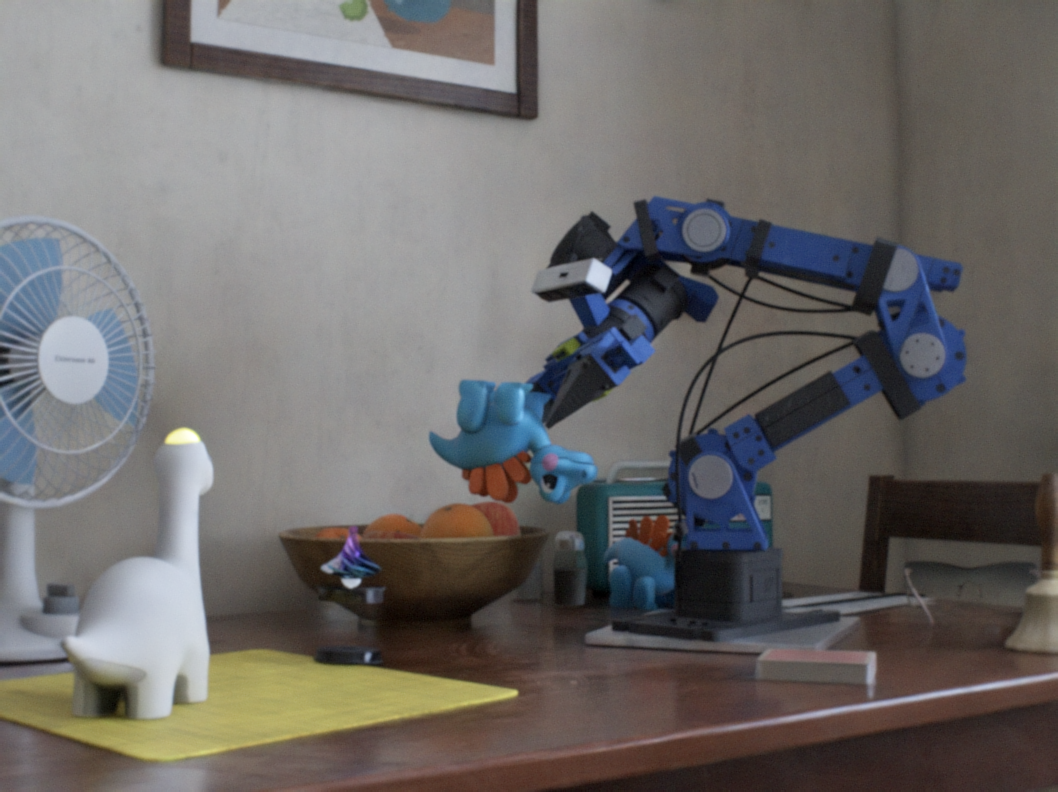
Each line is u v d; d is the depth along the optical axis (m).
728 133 2.000
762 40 2.044
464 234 1.748
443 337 1.725
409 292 1.701
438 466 1.715
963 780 1.108
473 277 1.753
